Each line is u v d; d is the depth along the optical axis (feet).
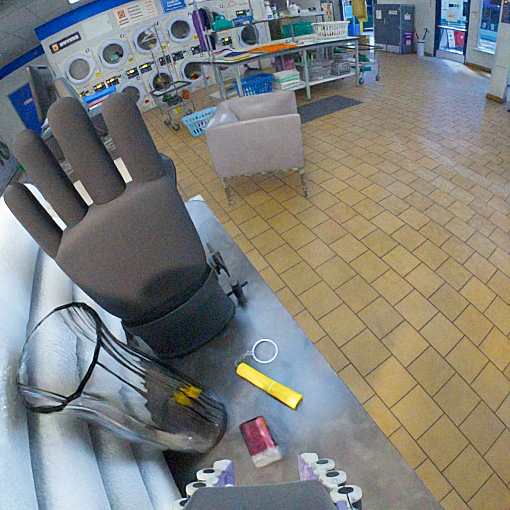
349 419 0.772
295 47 10.164
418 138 8.374
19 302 0.516
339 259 5.564
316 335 4.570
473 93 11.328
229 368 0.982
